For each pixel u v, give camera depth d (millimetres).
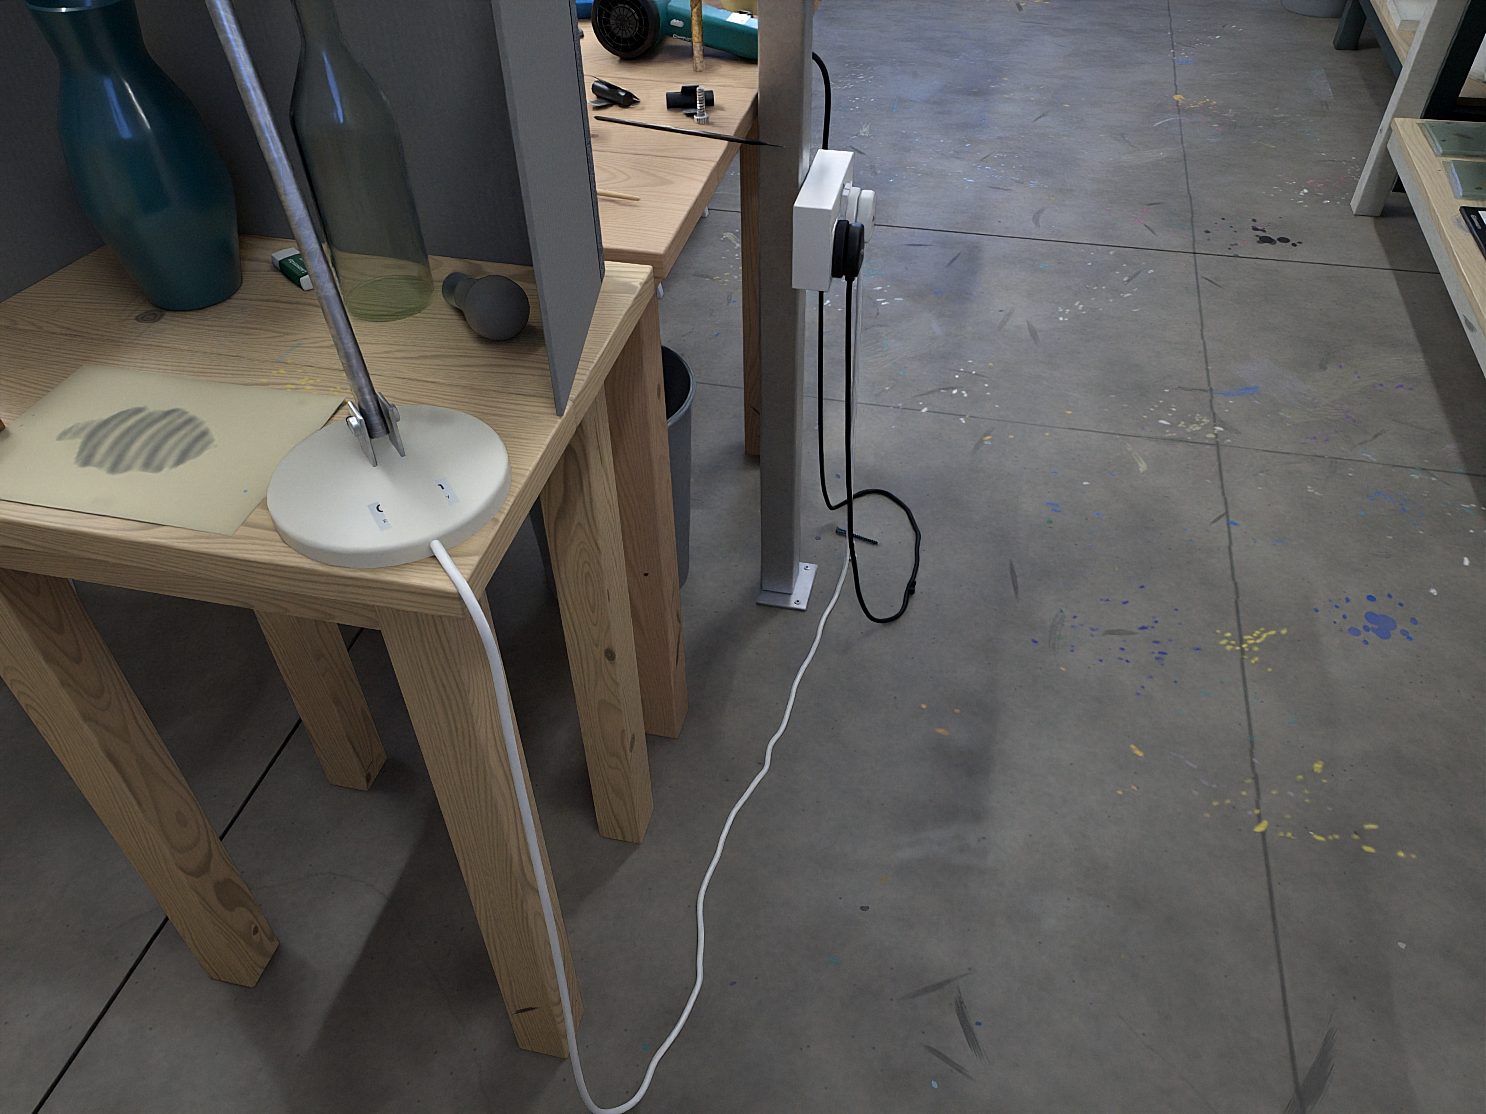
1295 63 3264
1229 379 2109
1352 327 2234
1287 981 1254
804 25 1149
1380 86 3125
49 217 928
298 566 681
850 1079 1180
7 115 878
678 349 2211
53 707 941
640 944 1292
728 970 1268
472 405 801
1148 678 1575
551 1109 1162
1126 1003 1236
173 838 1085
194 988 1263
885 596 1700
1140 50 3367
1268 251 2464
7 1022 1241
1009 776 1456
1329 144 2859
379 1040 1217
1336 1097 1165
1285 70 3226
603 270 926
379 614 760
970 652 1615
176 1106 1172
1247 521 1816
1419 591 1695
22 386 823
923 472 1919
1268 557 1753
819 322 1528
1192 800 1427
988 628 1649
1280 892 1333
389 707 1554
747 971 1267
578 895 1339
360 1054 1206
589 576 1083
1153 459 1937
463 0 812
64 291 923
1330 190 2672
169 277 868
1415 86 2384
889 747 1492
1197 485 1884
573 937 1299
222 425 785
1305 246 2477
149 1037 1225
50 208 927
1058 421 2021
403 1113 1162
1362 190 2543
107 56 778
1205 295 2333
